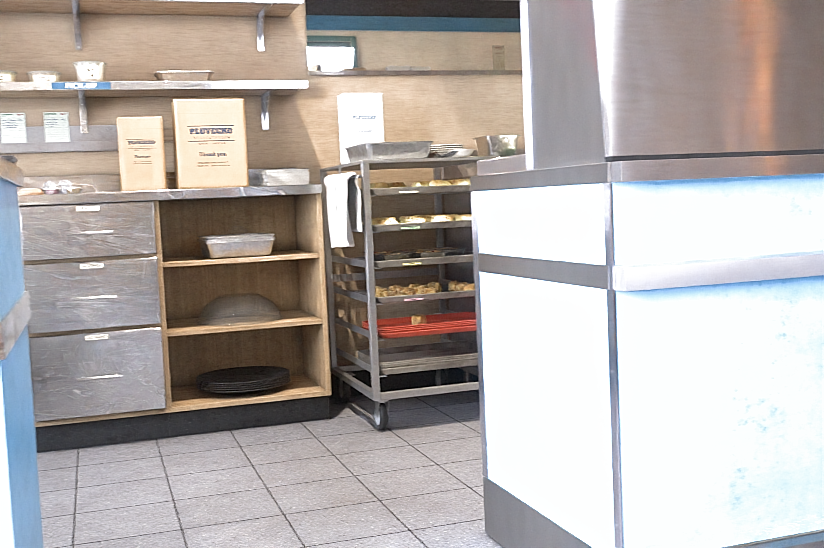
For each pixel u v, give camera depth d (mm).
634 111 1707
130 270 3394
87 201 3334
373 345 3401
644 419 1737
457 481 2811
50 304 3317
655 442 1747
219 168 3581
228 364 3951
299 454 3199
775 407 1825
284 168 3981
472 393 4069
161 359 3443
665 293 1738
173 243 3858
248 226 3948
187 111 3536
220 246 3555
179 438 3503
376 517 2522
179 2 3598
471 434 3363
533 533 2089
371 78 4091
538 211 1970
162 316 3454
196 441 3445
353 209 3443
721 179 1762
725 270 1736
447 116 4206
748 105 1782
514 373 2138
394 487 2780
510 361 2154
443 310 4113
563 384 1913
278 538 2397
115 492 2859
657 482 1752
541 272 1966
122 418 3477
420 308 4212
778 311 1816
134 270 3398
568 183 1830
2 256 1561
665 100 1728
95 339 3369
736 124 1771
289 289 4015
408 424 3557
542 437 2022
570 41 1801
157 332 3434
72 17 3709
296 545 2341
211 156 3569
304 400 3683
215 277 3917
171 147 3849
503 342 2185
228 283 3935
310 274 3796
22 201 3269
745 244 1786
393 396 3434
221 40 3889
